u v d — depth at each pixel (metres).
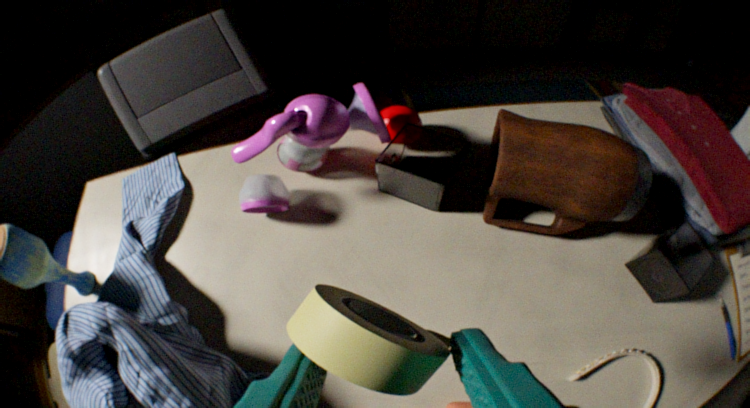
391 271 0.379
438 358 0.097
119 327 0.241
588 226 0.385
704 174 0.298
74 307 0.246
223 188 0.454
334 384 0.322
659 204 0.387
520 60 1.662
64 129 0.782
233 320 0.362
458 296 0.359
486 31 1.517
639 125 0.401
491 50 1.711
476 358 0.089
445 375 0.318
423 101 1.507
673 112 0.382
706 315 0.301
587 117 0.476
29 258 0.261
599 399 0.280
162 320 0.321
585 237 0.379
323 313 0.098
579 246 0.374
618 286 0.344
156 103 0.610
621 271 0.352
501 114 0.341
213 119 0.678
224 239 0.414
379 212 0.417
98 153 0.961
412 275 0.375
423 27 1.473
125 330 0.242
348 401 0.312
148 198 0.453
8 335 0.598
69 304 0.380
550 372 0.307
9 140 0.623
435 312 0.353
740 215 0.269
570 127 0.313
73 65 0.742
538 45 1.620
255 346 0.346
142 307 0.322
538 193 0.331
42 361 0.565
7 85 1.138
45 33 1.040
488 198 0.374
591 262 0.362
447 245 0.389
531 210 0.403
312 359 0.093
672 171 0.355
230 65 0.634
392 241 0.397
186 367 0.254
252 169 0.466
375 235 0.402
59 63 0.814
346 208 0.423
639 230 0.375
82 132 0.849
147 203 0.449
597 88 1.526
